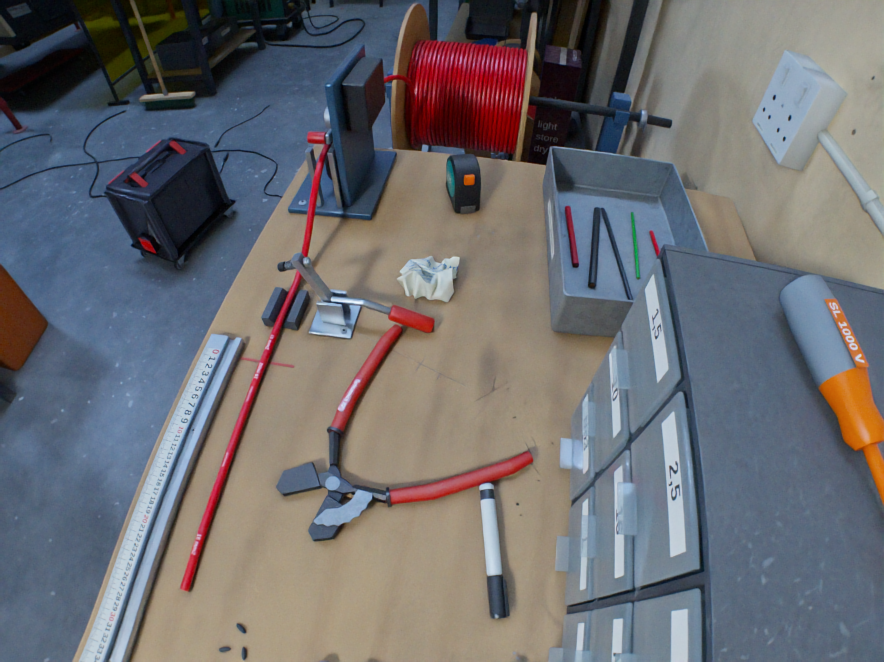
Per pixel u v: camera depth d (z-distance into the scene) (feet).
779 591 0.529
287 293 1.839
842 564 0.544
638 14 3.983
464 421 1.569
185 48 8.272
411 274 1.839
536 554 1.317
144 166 5.043
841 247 1.569
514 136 3.049
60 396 4.685
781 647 0.484
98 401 4.688
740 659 0.480
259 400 1.585
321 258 1.994
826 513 0.591
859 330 0.809
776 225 2.074
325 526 1.310
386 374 1.666
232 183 7.036
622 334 1.163
